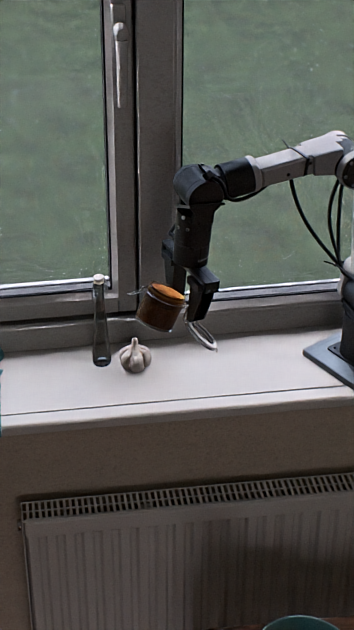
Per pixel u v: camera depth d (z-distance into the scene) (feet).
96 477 6.554
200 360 6.592
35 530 6.413
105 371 6.542
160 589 6.758
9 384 6.479
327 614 7.006
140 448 6.464
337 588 6.878
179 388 6.371
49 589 6.699
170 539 6.570
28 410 6.264
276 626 6.018
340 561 6.754
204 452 6.520
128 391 6.369
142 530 6.485
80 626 6.887
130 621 6.886
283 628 6.038
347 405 6.270
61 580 6.676
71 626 6.869
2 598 7.024
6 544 6.781
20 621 7.148
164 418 6.210
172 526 6.515
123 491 6.631
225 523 6.537
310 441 6.541
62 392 6.390
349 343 6.358
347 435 6.539
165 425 6.387
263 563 6.716
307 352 6.528
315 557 6.732
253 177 5.537
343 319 6.378
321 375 6.414
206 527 6.542
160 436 6.428
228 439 6.482
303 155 5.595
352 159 5.579
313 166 5.726
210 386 6.373
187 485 6.647
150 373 6.505
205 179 5.462
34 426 6.167
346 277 6.300
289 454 6.582
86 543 6.503
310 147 5.661
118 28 5.648
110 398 6.321
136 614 6.886
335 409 6.427
